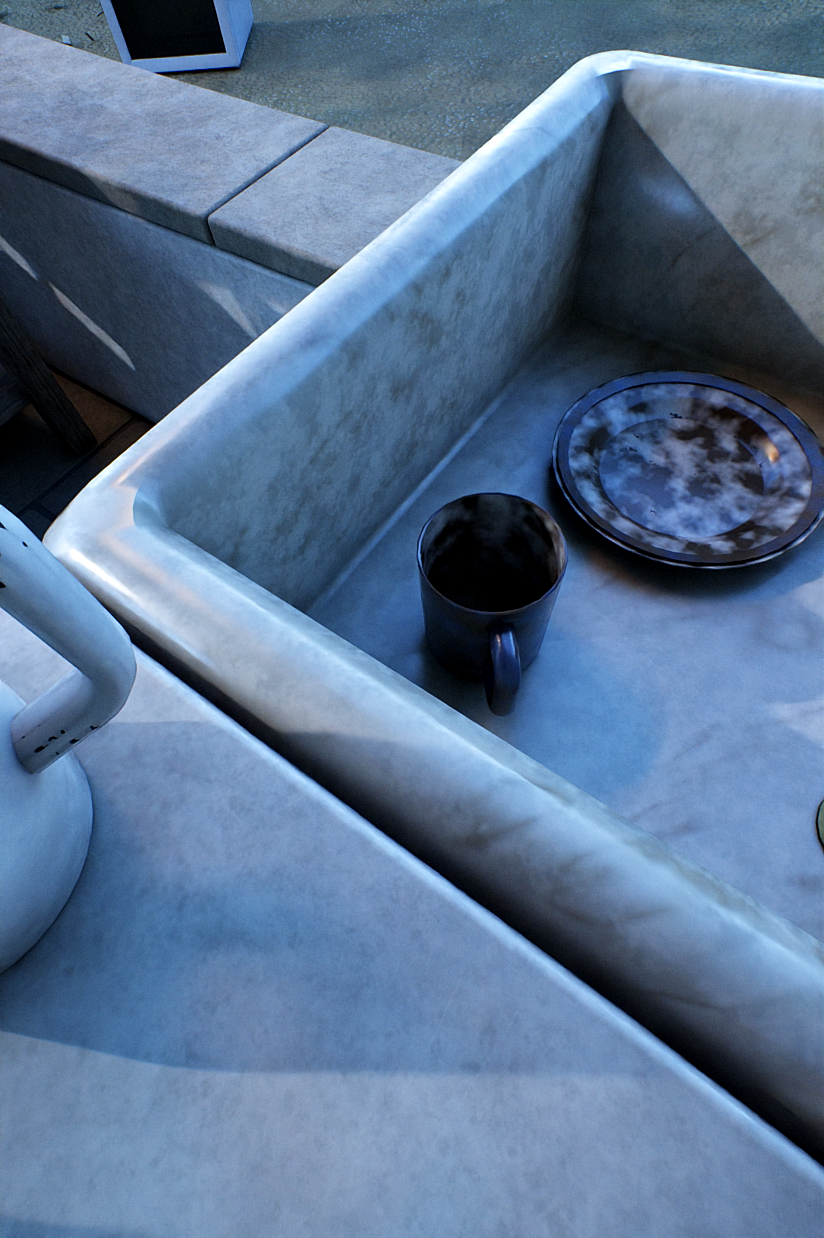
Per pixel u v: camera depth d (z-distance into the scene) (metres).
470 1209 0.147
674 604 0.405
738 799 0.343
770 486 0.435
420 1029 0.165
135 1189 0.154
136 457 0.278
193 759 0.207
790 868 0.324
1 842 0.148
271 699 0.218
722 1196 0.145
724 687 0.374
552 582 0.355
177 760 0.207
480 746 0.207
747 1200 0.144
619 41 2.391
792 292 0.440
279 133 0.964
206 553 0.266
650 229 0.465
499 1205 0.147
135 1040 0.169
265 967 0.175
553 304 0.509
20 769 0.157
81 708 0.152
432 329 0.376
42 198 1.092
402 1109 0.157
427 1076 0.160
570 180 0.426
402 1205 0.148
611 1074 0.157
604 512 0.425
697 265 0.464
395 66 2.467
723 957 0.167
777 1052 0.157
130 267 1.084
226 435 0.290
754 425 0.455
